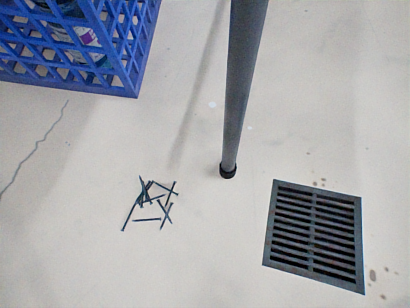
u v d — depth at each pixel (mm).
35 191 453
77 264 408
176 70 553
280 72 547
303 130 493
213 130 496
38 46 569
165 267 403
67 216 436
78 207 441
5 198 450
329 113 507
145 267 403
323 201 441
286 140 485
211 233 421
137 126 501
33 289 397
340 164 465
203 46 578
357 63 550
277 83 537
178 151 479
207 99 524
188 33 592
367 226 424
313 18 601
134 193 449
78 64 466
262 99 522
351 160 468
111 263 407
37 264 410
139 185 454
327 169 462
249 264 403
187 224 427
